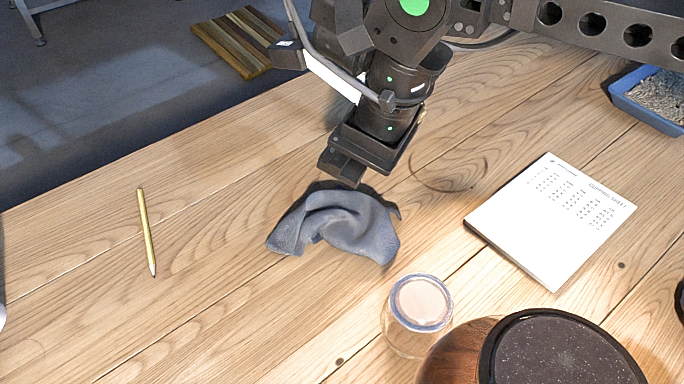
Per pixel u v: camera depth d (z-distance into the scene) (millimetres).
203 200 696
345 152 460
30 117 2215
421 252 638
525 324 293
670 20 277
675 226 671
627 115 833
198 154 760
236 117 821
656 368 537
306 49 431
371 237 613
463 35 339
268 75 2452
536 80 900
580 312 582
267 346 550
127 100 2305
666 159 761
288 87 879
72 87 2370
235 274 613
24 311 577
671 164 753
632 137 795
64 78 2419
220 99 2317
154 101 2302
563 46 979
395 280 609
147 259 627
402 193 708
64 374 527
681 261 632
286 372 530
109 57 2548
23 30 2718
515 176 733
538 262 619
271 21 2735
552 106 848
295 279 609
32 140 2111
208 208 686
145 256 631
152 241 647
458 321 572
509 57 951
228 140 782
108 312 577
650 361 542
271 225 666
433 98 861
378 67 409
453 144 780
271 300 589
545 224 661
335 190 658
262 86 2390
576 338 287
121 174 729
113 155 2053
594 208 681
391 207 657
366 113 450
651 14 281
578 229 655
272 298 591
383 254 613
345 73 422
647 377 530
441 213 683
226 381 523
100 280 606
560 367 275
